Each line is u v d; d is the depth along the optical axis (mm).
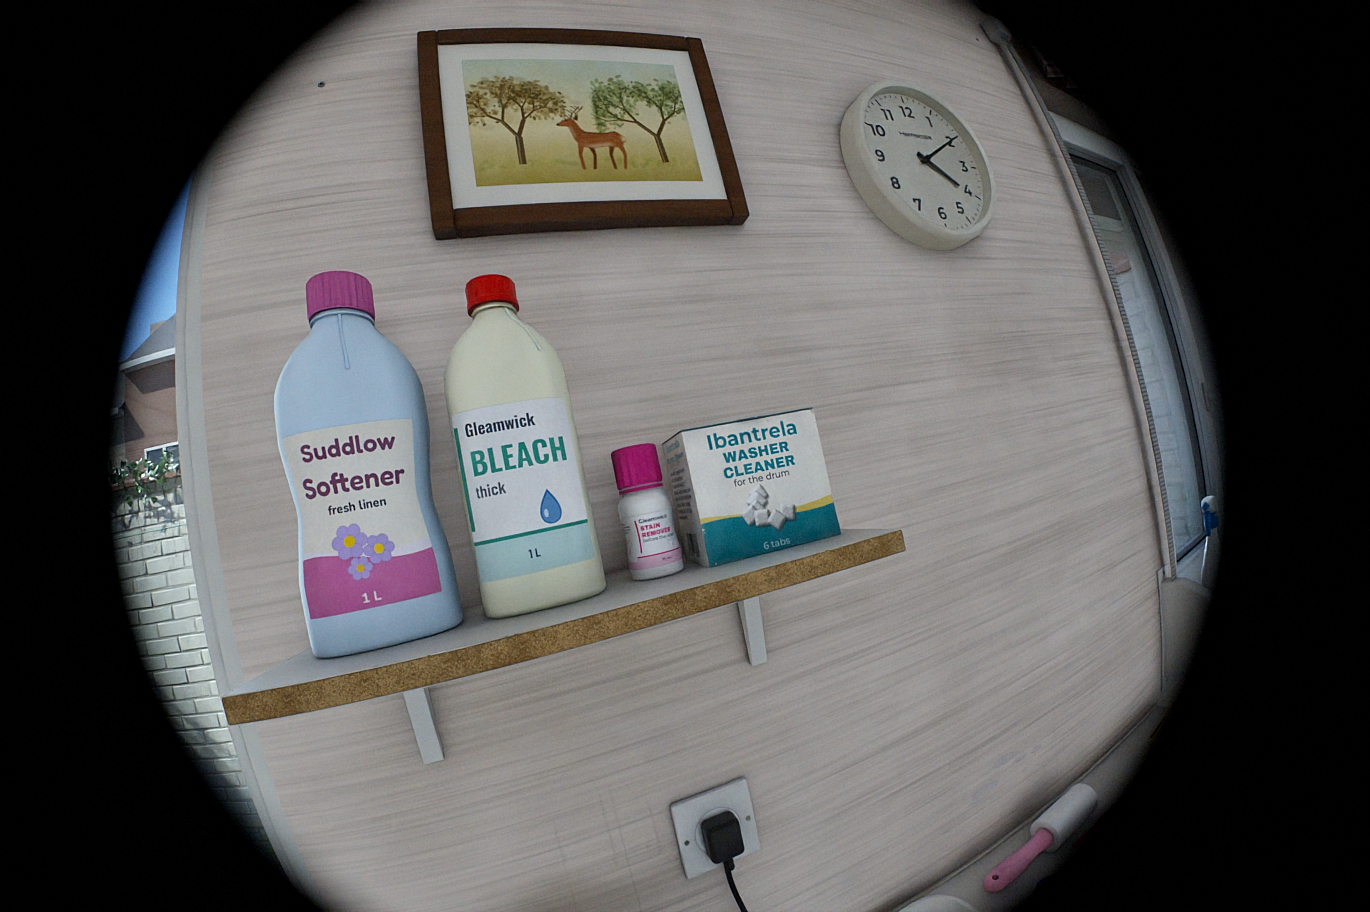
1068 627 642
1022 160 744
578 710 447
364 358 325
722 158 536
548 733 437
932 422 604
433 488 434
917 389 603
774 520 391
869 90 598
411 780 398
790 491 397
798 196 587
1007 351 663
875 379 586
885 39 686
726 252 548
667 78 534
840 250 595
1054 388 686
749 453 392
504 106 475
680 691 476
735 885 444
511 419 346
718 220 536
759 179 574
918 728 549
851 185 615
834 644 529
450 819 403
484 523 338
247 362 398
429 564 327
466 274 464
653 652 473
